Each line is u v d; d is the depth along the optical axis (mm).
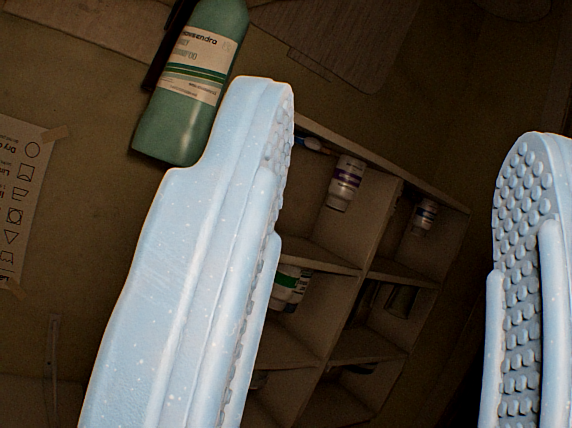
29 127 484
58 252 566
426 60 928
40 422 487
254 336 68
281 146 74
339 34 712
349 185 694
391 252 1059
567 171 58
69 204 558
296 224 832
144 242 52
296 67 723
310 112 773
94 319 634
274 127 66
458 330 920
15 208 502
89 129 544
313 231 860
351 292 740
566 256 50
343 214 803
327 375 1071
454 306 947
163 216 54
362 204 770
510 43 951
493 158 949
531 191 66
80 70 507
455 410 902
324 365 759
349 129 846
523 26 921
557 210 55
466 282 937
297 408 768
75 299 603
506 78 951
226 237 53
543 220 59
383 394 980
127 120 575
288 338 800
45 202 533
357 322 1069
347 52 740
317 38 690
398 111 920
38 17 427
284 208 801
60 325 597
